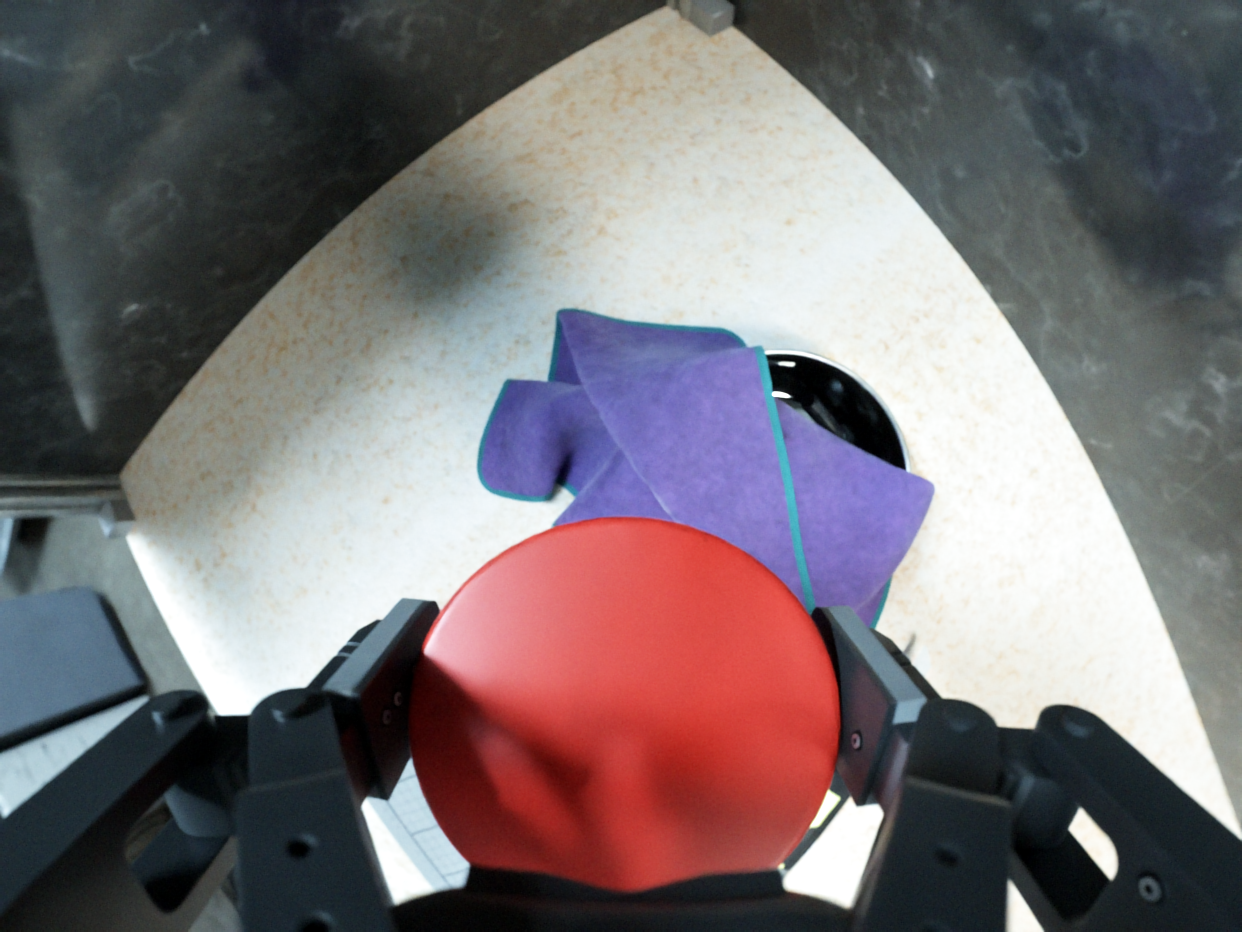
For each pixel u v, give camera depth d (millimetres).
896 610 353
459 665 84
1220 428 206
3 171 153
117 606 1257
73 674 993
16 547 1310
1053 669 341
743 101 364
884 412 292
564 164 373
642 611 87
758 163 363
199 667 393
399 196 383
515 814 78
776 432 291
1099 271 236
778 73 362
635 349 343
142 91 179
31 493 296
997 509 348
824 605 286
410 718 82
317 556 383
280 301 389
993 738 55
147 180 222
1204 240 163
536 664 85
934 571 351
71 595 1114
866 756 72
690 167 366
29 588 1302
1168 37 123
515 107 377
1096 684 337
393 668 80
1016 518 346
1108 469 323
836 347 358
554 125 374
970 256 339
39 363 248
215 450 393
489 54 324
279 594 386
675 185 367
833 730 81
